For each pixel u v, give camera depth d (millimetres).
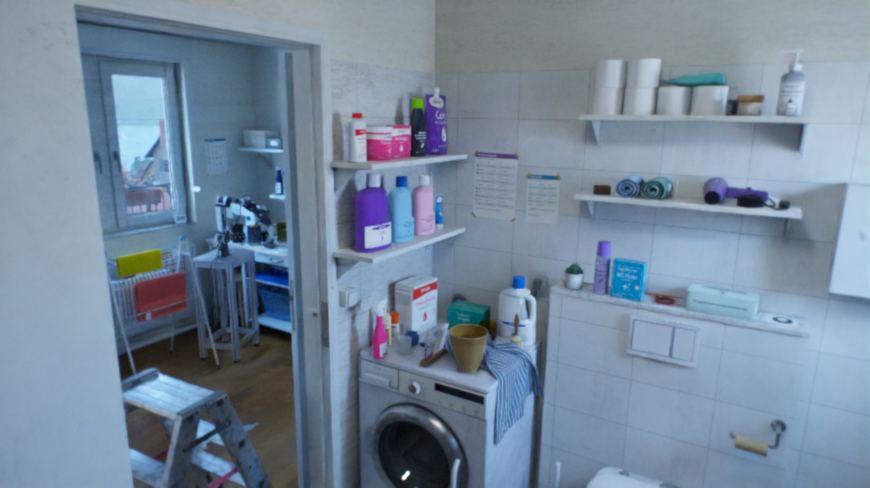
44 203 1191
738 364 2000
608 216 2309
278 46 1890
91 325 1319
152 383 2232
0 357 1141
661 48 2093
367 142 2103
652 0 2079
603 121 2249
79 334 1293
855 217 1794
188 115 4537
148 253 3708
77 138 1243
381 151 2104
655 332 2116
